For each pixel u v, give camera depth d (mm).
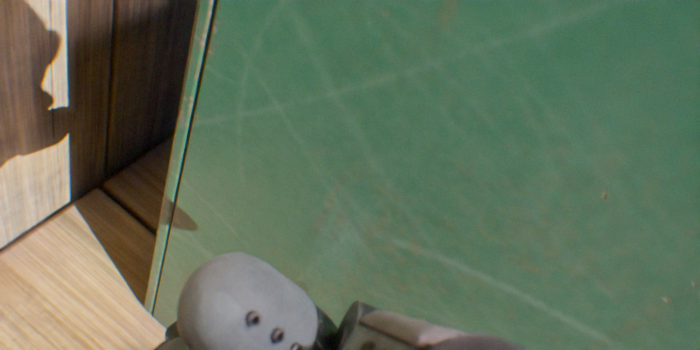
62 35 224
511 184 130
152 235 307
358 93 140
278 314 114
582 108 112
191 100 176
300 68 146
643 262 123
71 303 275
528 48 112
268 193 180
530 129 121
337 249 177
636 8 98
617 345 139
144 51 276
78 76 248
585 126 114
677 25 96
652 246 120
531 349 155
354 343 109
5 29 200
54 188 287
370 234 165
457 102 127
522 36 111
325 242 178
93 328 272
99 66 255
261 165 175
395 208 154
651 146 109
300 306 121
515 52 114
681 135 105
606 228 123
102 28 241
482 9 113
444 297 162
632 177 114
